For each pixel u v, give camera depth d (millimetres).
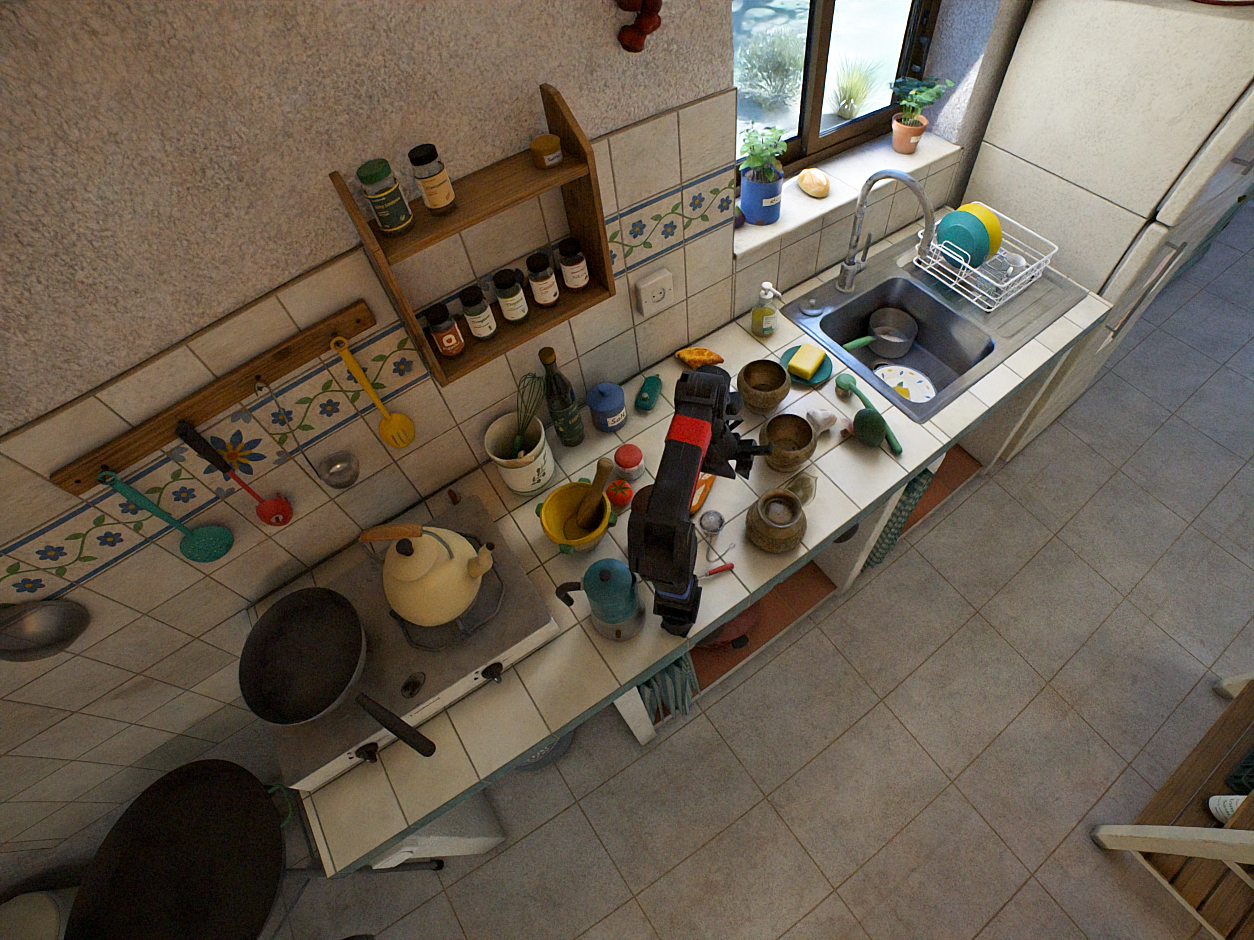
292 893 1665
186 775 1203
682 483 774
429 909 1619
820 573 2033
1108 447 2254
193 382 841
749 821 1684
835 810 1671
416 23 699
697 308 1449
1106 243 1457
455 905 1621
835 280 1619
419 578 955
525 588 1102
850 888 1547
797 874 1585
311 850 1504
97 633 1029
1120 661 1790
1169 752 1623
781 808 1693
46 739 1129
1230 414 2277
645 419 1412
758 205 1389
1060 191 1492
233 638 1272
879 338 1628
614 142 993
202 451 876
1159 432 2266
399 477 1255
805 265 1583
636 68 924
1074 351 1713
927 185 1652
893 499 1479
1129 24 1175
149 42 567
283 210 768
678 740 1842
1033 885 1487
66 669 1040
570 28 816
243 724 1520
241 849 1124
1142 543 2008
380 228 794
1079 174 1424
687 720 1875
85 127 582
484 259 1014
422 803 984
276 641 1031
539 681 1092
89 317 703
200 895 1080
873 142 1637
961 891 1504
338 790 1005
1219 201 1422
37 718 1078
